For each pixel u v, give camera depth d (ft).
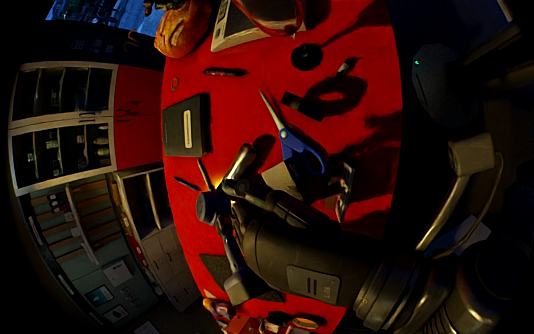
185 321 4.020
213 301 1.619
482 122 1.788
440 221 0.176
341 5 0.664
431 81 1.854
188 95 1.269
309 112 0.674
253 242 0.381
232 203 0.579
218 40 0.944
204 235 1.497
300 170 0.926
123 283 3.143
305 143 0.884
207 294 1.921
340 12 0.681
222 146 1.174
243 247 0.417
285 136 0.914
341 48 0.738
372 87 0.717
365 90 0.736
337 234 0.324
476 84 1.043
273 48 0.895
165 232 4.458
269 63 0.924
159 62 4.376
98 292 1.870
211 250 1.506
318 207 0.946
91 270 2.035
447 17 1.531
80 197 2.368
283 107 0.937
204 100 1.182
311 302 1.098
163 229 4.447
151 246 3.837
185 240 1.732
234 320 1.601
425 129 2.666
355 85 0.752
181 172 1.468
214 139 1.199
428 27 1.987
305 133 0.910
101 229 2.929
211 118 1.182
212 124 1.186
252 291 0.563
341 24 0.701
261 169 1.065
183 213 1.600
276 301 1.224
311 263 0.296
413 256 0.202
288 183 0.870
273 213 0.432
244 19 0.789
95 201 2.882
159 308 4.167
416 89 2.030
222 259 1.401
